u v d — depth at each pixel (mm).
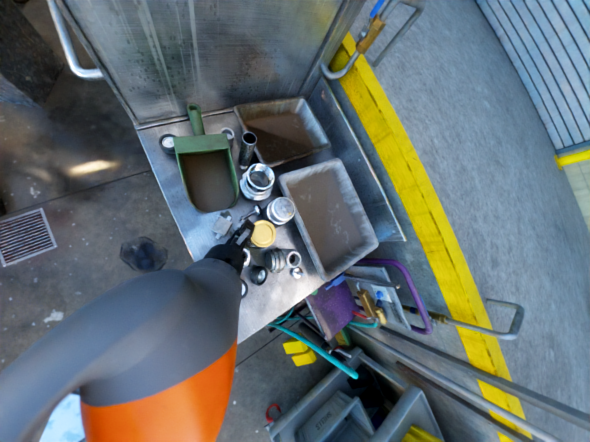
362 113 634
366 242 680
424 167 616
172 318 125
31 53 931
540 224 1071
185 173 506
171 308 126
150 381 105
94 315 108
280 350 1351
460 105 887
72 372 83
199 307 151
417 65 781
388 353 1139
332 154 752
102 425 97
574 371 909
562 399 777
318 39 500
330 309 903
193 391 117
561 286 1043
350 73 604
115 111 1233
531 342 723
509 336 467
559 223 1307
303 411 1092
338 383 1214
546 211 1196
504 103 1305
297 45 491
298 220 552
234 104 613
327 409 1092
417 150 620
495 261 705
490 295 641
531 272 856
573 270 1251
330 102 659
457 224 632
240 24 374
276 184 629
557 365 811
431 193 591
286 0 365
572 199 1791
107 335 99
